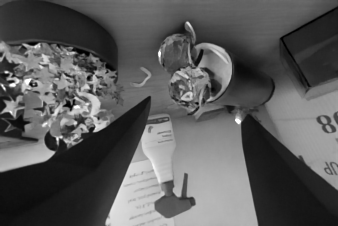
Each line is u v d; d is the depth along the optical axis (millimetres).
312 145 275
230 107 424
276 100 332
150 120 368
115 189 70
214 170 457
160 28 127
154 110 345
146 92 243
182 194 339
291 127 309
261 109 566
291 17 153
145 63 169
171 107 354
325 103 245
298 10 146
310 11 151
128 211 384
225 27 144
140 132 85
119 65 161
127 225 374
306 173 59
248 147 87
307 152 286
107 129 62
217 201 428
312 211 51
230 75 141
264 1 126
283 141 333
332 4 149
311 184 54
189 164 452
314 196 50
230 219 417
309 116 271
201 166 455
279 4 133
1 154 386
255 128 82
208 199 426
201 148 475
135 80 199
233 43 171
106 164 53
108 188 61
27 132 291
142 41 136
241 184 456
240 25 146
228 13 129
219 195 434
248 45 182
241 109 407
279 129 338
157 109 343
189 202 330
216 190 438
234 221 417
